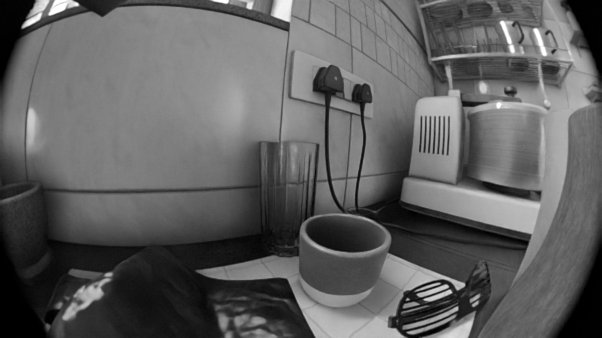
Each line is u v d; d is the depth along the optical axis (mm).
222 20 185
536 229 55
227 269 170
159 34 141
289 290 147
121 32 105
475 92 559
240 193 242
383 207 410
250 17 205
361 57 357
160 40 145
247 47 216
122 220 145
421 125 365
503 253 136
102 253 109
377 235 155
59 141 74
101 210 125
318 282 120
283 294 139
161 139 173
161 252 110
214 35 185
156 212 175
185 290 97
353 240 180
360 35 351
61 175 79
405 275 163
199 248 199
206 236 217
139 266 71
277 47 242
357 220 178
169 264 104
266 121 251
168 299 75
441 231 263
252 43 219
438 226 286
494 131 210
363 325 102
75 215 94
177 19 149
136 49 128
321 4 276
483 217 212
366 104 365
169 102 172
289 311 117
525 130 141
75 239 89
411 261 190
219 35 189
